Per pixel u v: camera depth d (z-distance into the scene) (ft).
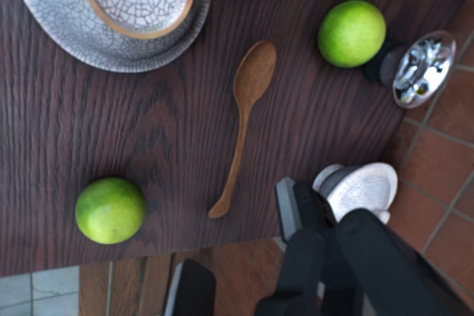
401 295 0.212
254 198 1.243
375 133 1.352
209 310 0.501
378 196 1.180
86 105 0.825
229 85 0.965
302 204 0.397
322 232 0.335
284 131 1.142
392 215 1.444
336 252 0.303
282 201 0.409
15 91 0.746
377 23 0.861
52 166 0.863
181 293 0.485
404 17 1.117
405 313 0.204
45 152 0.838
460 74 1.202
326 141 1.254
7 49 0.703
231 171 1.042
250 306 2.546
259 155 1.148
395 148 1.429
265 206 1.291
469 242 1.183
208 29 0.860
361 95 1.212
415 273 0.214
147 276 2.996
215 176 1.110
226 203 1.120
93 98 0.824
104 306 2.953
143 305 3.162
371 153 1.406
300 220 0.377
